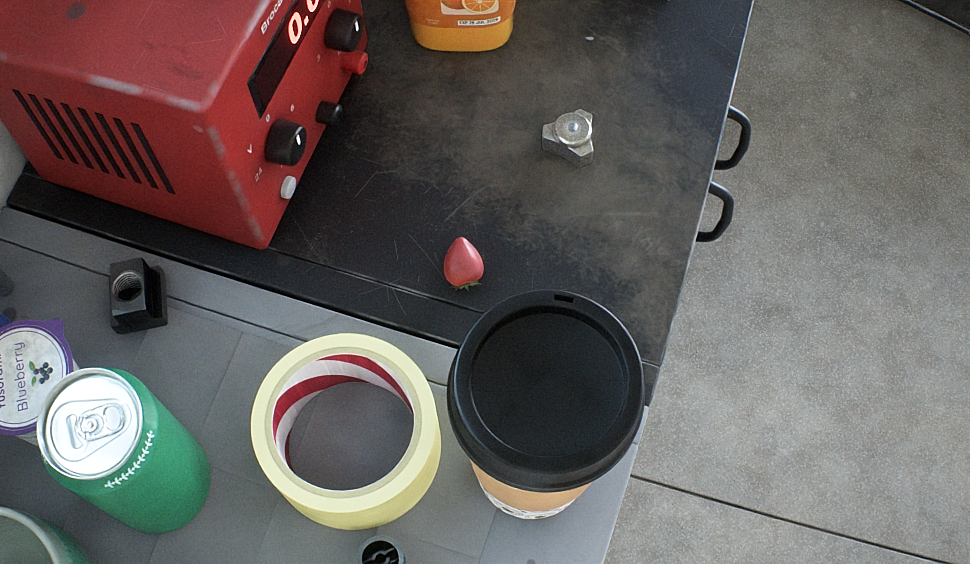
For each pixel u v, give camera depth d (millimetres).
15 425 531
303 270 640
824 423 1519
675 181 661
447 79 696
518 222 651
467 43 691
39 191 668
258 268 641
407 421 600
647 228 648
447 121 682
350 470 589
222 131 516
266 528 575
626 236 646
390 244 646
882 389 1538
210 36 506
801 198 1674
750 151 1711
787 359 1562
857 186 1683
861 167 1698
